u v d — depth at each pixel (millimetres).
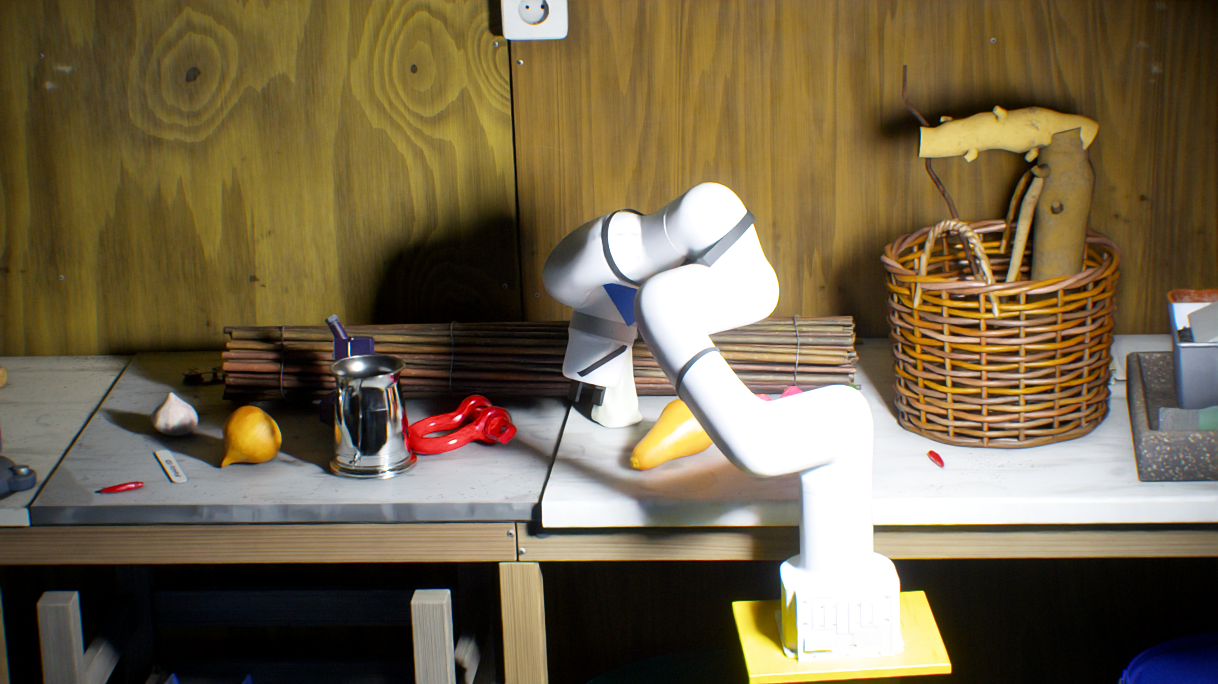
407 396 4463
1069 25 4489
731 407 3872
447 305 4672
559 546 4138
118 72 4618
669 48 4543
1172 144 4522
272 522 4157
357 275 4671
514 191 4618
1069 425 4212
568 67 4562
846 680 3963
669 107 4566
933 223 4580
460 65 4575
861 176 4570
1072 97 4515
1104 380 4237
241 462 4290
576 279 4152
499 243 4640
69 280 4708
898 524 4068
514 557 4147
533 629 4172
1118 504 4036
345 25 4573
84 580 4833
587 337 4211
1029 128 4191
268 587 4658
